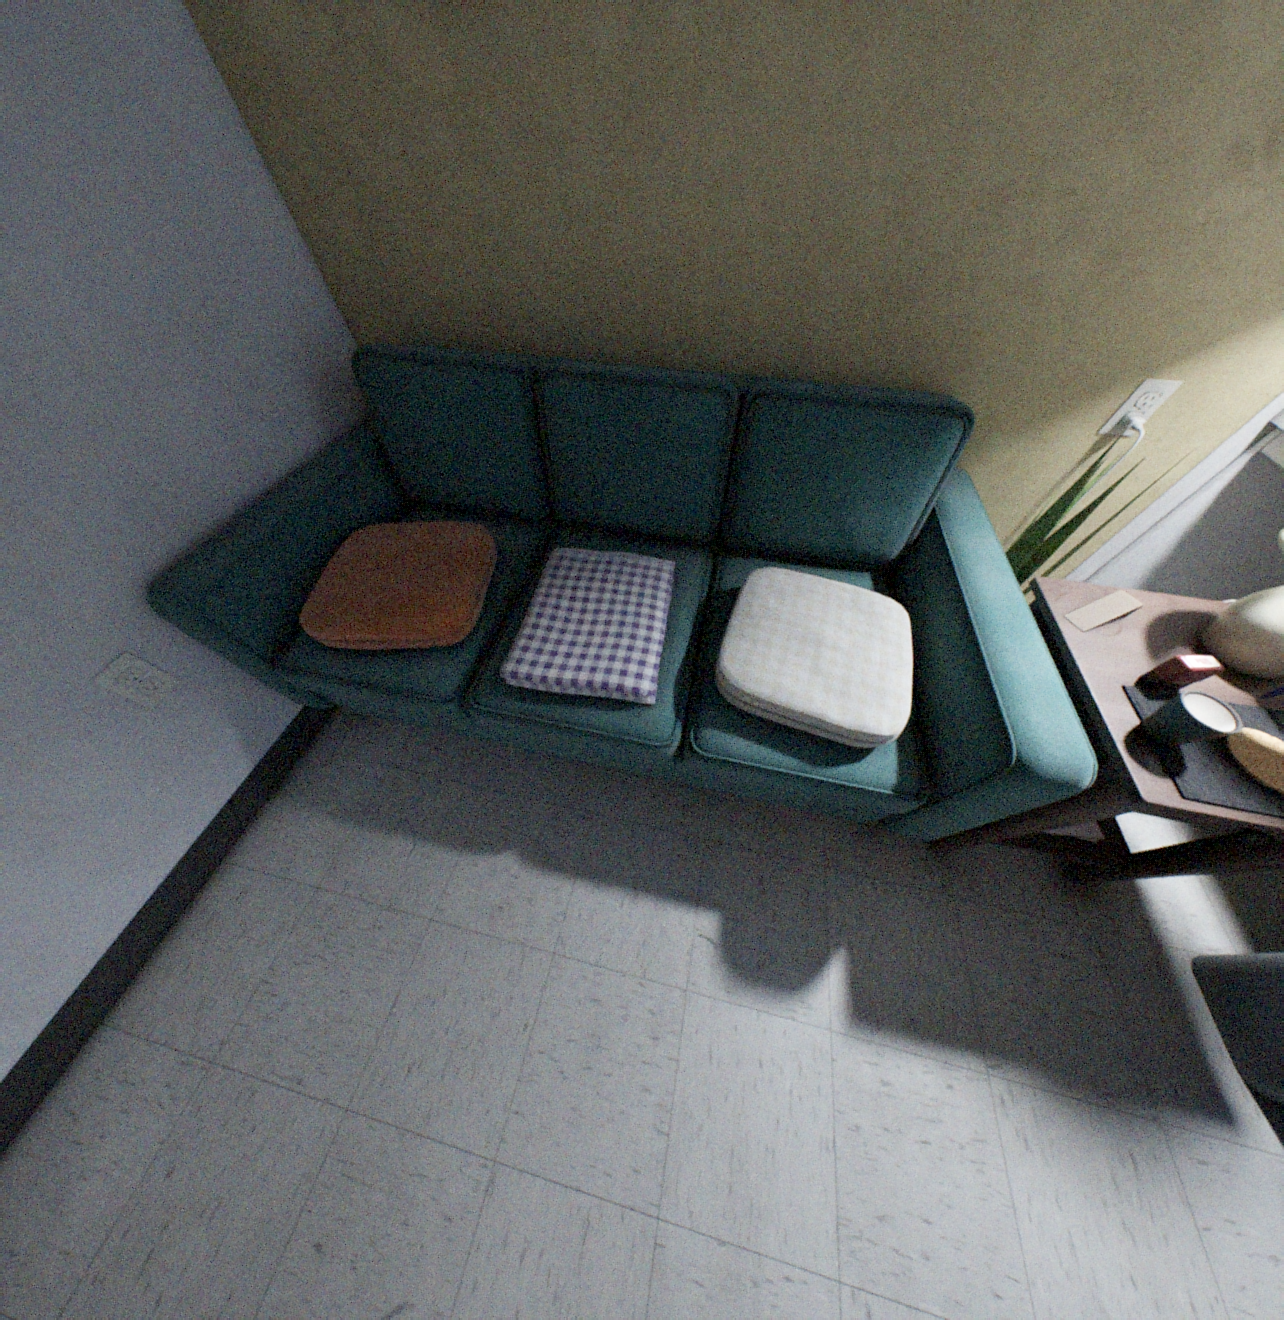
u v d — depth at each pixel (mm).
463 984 876
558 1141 746
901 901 970
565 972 888
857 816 911
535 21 654
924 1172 726
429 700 834
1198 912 960
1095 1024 843
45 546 667
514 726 821
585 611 876
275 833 1051
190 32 727
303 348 999
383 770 1150
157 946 910
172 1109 766
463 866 1009
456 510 1176
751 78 654
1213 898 976
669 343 971
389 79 734
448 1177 720
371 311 1053
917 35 595
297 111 791
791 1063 807
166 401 778
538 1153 737
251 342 893
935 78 620
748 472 901
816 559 1031
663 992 870
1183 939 929
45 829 720
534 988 872
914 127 658
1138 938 929
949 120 646
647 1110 769
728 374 953
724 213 780
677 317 927
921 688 829
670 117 702
